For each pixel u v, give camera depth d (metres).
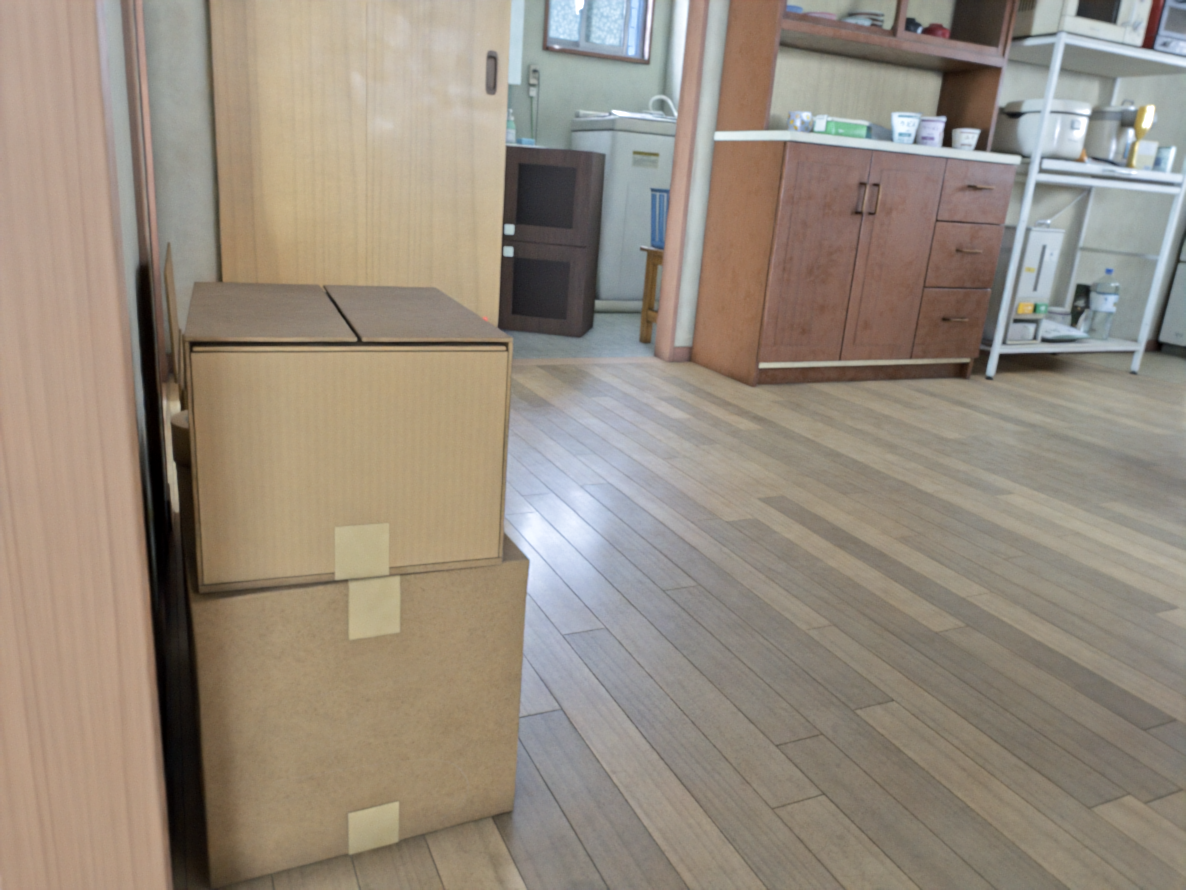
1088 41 3.232
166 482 1.649
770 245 2.940
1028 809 1.027
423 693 0.866
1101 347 3.766
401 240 2.800
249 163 2.555
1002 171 3.245
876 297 3.167
